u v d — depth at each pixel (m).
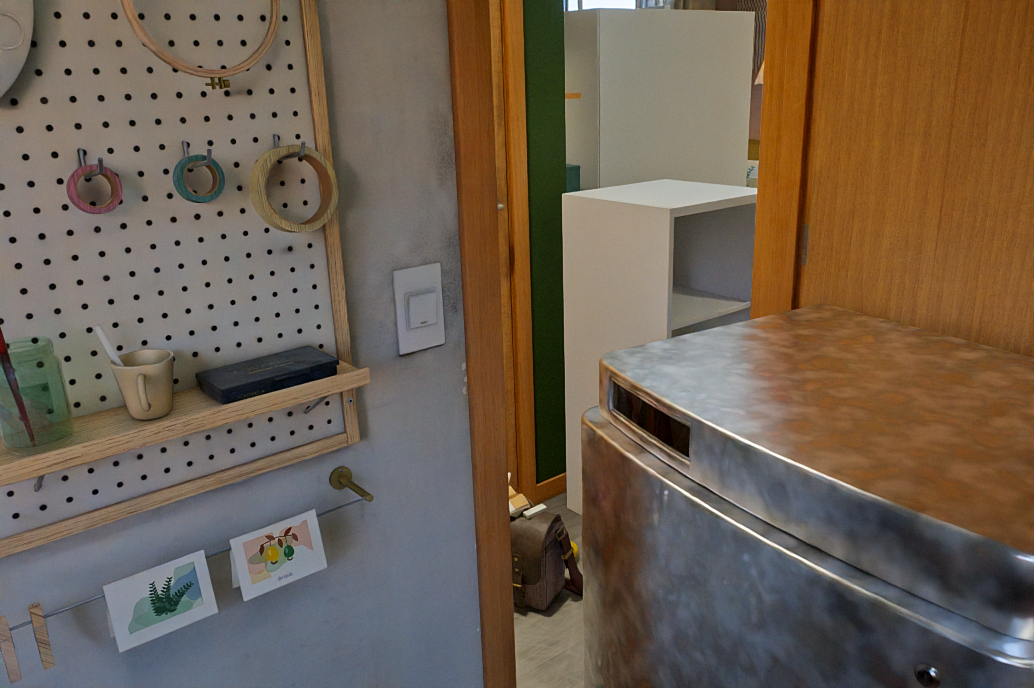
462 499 1.274
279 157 0.906
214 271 0.933
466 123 1.112
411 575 1.242
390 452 1.169
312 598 1.140
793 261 1.778
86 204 0.801
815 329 1.427
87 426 0.849
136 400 0.843
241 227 0.941
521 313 2.636
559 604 2.336
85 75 0.811
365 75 1.022
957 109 1.430
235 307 0.957
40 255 0.821
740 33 3.834
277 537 0.994
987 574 0.796
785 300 1.814
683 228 2.745
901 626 0.845
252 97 0.917
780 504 0.981
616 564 1.282
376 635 1.225
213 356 0.953
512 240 2.563
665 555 1.146
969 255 1.468
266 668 1.118
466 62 1.091
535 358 2.738
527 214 2.563
